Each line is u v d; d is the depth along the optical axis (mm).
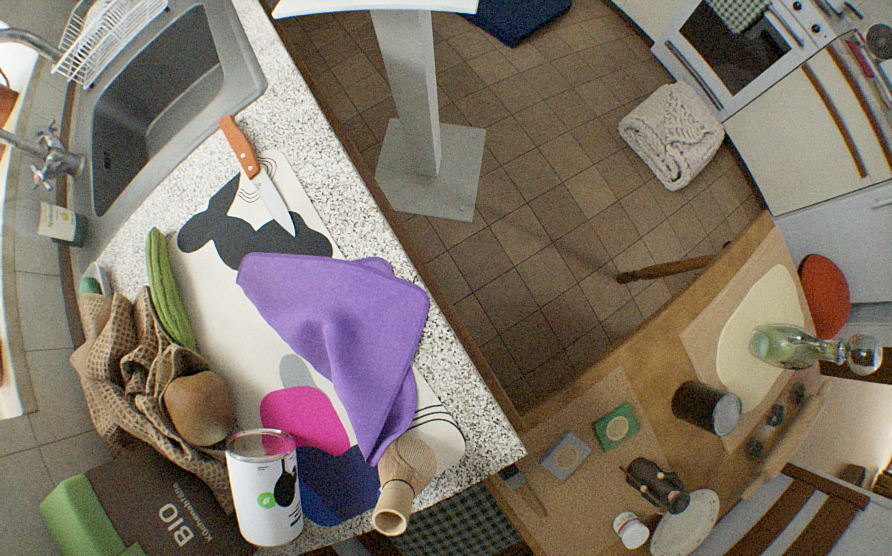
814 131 653
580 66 1275
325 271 306
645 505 433
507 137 1255
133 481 189
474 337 1202
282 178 318
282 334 296
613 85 1264
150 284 278
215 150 327
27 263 236
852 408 1055
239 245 314
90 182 337
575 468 432
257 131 326
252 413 301
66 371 264
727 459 434
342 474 294
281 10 337
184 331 287
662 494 338
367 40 1320
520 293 1208
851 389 1069
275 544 224
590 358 1181
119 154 425
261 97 330
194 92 527
